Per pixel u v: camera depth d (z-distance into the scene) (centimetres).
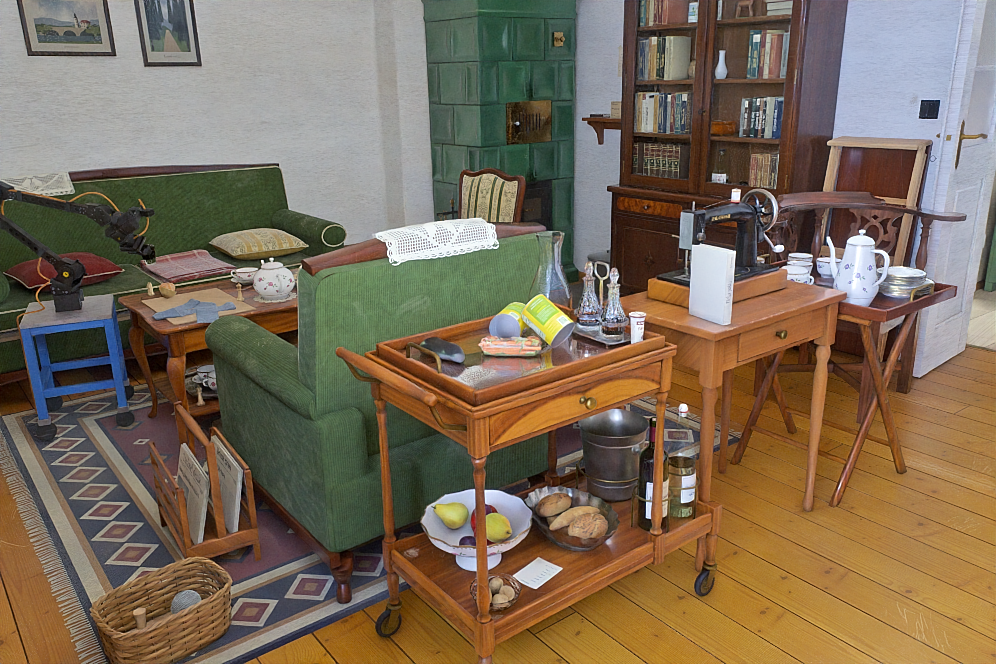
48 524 262.1
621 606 215.7
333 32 495.5
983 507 260.7
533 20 482.8
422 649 201.5
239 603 219.8
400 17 492.9
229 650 202.1
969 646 199.6
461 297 218.0
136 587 209.0
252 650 201.8
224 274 401.1
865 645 200.2
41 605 223.3
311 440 207.4
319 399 203.1
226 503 242.1
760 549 239.9
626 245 467.2
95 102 427.0
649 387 184.2
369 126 523.7
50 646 207.2
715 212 228.7
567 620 210.7
